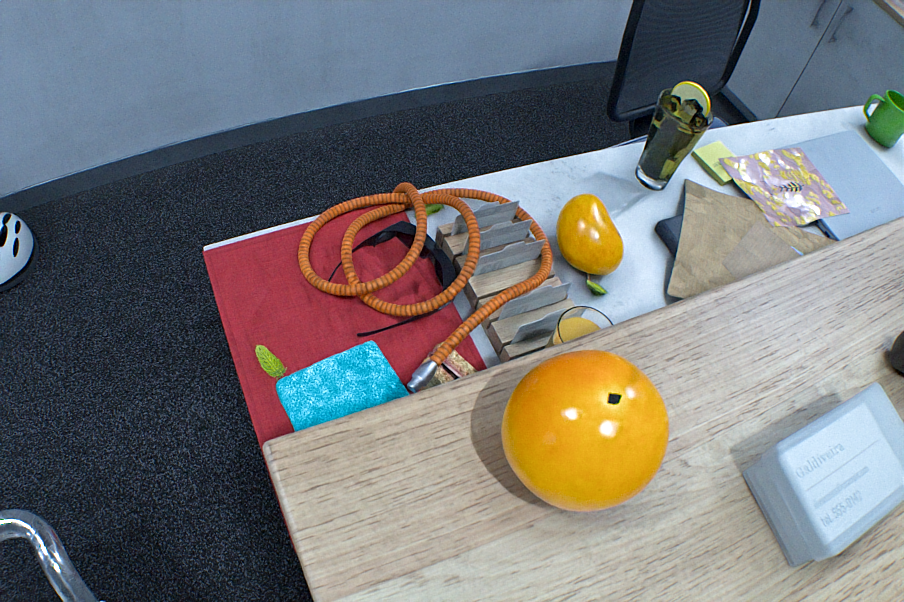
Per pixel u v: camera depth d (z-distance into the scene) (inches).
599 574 10.97
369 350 28.01
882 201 35.46
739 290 14.53
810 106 71.02
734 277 30.52
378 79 75.30
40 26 52.73
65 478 53.92
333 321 29.27
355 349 27.26
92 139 66.74
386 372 27.67
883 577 10.73
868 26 57.52
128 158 70.86
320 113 76.43
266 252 31.18
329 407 26.38
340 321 29.29
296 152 75.87
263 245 31.40
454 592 10.78
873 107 42.94
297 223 32.27
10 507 52.07
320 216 31.83
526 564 11.07
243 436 57.02
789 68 72.05
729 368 13.35
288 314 29.38
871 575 10.77
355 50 70.30
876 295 14.77
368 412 12.54
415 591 10.78
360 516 11.46
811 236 33.35
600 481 9.56
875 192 35.87
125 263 66.49
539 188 34.32
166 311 63.53
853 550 11.08
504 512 11.58
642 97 50.31
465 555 11.14
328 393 26.67
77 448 55.49
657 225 32.64
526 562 11.09
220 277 30.32
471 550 11.19
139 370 59.96
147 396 58.59
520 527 11.43
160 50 60.87
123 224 69.31
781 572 10.91
